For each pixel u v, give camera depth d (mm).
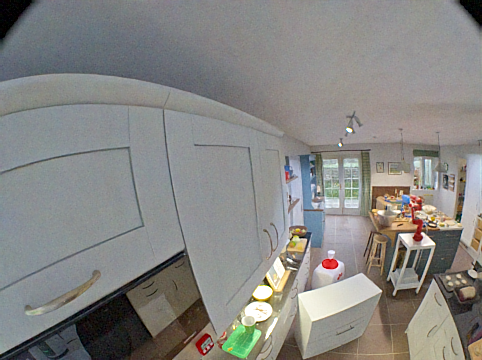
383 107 994
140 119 272
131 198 278
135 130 266
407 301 1380
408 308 1267
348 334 1199
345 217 4962
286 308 1311
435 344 390
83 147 180
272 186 930
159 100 293
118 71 375
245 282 660
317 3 197
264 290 1292
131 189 277
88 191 201
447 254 1308
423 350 492
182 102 345
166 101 309
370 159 4284
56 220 148
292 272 1512
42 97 84
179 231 376
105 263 217
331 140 3705
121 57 311
